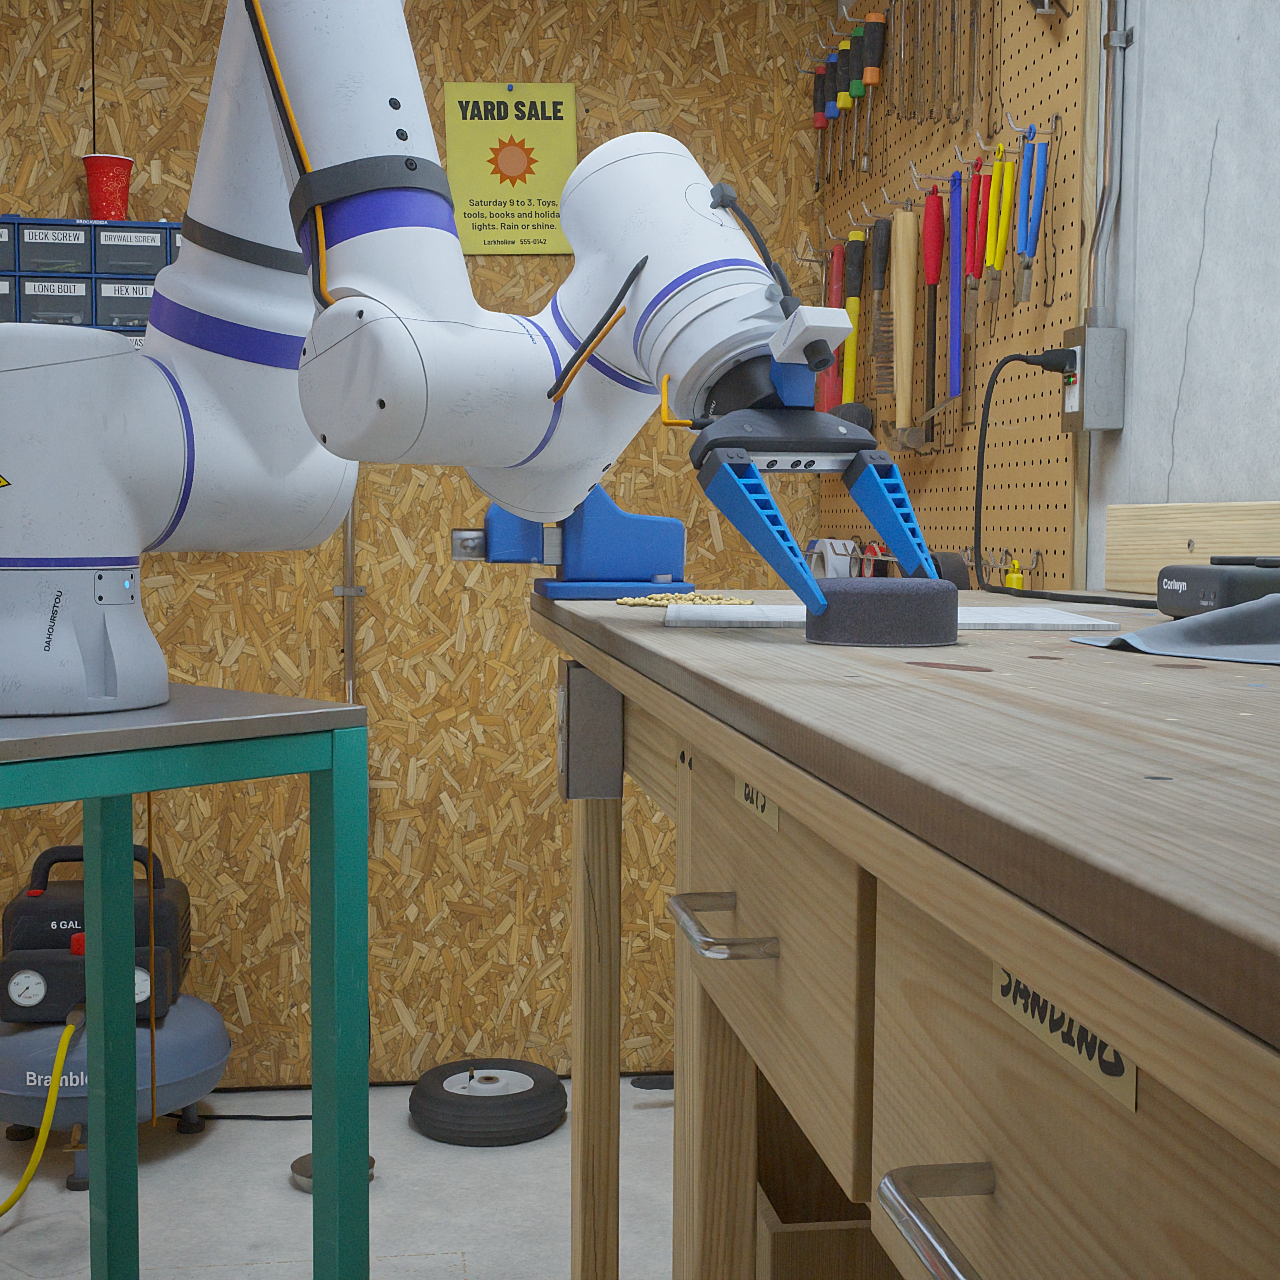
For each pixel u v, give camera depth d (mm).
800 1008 761
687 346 1061
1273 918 301
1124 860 352
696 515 3015
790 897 779
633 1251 2346
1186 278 1693
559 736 1387
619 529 1549
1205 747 534
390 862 2983
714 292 1065
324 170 1070
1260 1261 361
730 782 914
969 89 2145
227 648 2916
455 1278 2258
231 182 1350
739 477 1021
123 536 1333
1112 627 1125
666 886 3057
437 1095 2754
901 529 1047
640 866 3047
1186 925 318
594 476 1209
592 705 1357
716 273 1074
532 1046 3043
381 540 2940
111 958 1598
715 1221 1057
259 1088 2995
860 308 2761
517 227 2932
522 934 3026
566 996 3045
